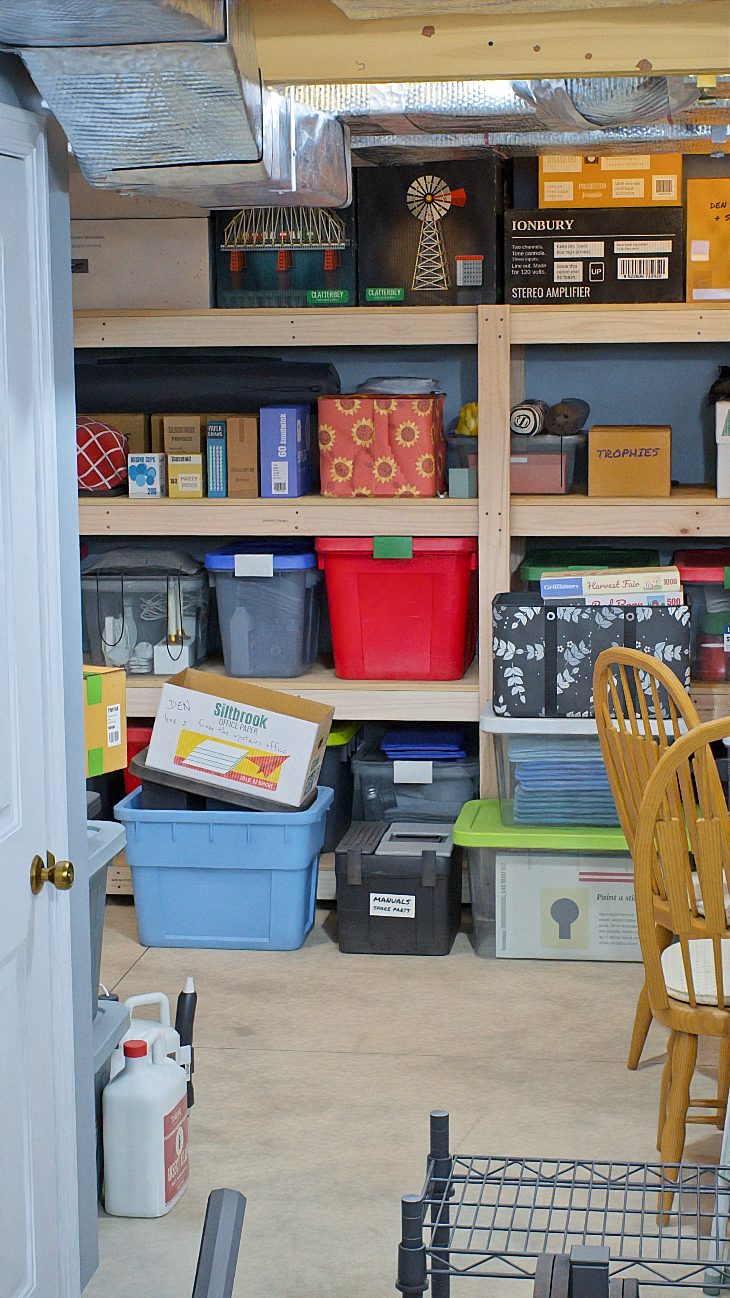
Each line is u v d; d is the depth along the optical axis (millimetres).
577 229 6644
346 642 6948
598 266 6649
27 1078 3961
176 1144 4721
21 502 3882
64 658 4154
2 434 3802
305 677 7032
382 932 6543
